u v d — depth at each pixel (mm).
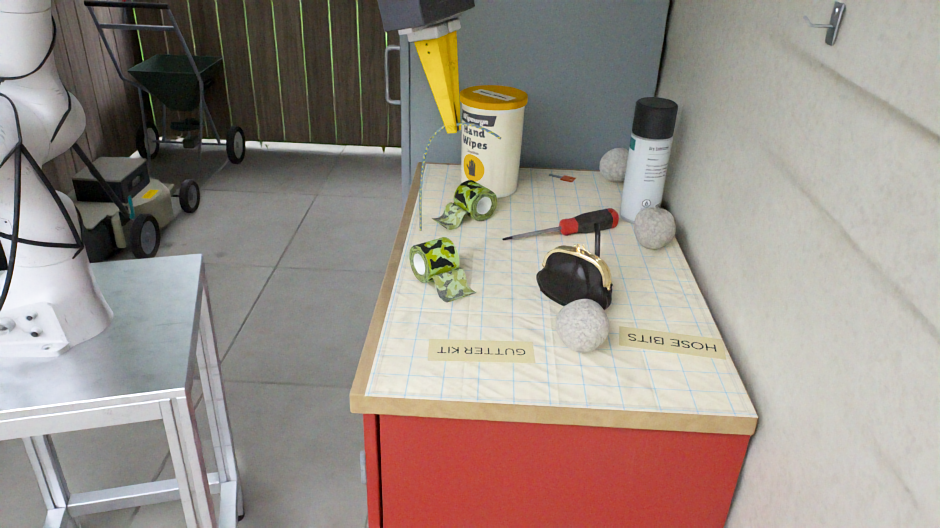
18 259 1102
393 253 1108
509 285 1031
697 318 969
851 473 619
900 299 566
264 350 2395
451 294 1001
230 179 3658
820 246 701
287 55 3824
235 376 2271
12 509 1787
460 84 1406
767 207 833
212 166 3804
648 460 848
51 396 1060
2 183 997
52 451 1574
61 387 1079
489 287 1024
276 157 3947
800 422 716
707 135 1076
